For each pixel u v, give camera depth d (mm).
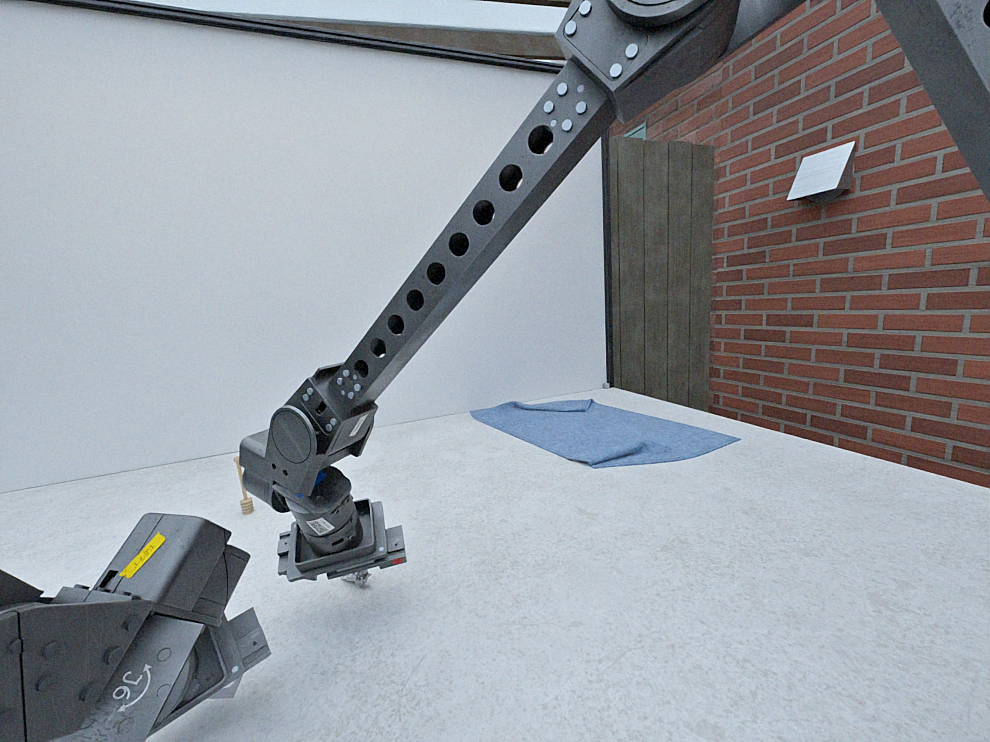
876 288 1530
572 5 205
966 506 592
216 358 1040
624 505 667
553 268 1349
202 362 1030
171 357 1005
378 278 1154
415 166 1147
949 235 1332
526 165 246
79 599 231
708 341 2125
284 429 351
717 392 2250
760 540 551
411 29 2334
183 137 952
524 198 250
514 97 1220
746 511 622
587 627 429
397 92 1103
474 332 1282
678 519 615
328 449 350
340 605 489
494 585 503
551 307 1367
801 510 614
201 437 1054
